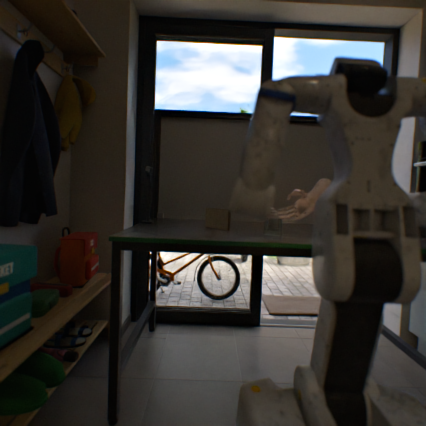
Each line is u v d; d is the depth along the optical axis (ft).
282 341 5.981
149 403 4.085
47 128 4.307
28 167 4.007
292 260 12.300
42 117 4.128
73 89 5.067
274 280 10.252
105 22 5.613
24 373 3.566
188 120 6.124
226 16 6.183
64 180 5.509
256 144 2.012
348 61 2.383
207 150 6.157
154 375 4.707
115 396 3.662
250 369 4.978
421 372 5.100
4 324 2.716
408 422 2.408
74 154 5.717
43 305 3.555
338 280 1.993
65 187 5.558
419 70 5.723
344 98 2.190
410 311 5.936
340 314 2.213
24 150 3.600
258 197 1.994
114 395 3.661
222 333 6.214
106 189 5.755
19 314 2.905
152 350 5.440
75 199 5.756
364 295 2.035
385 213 2.230
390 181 2.129
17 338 3.008
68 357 4.040
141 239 3.545
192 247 3.590
